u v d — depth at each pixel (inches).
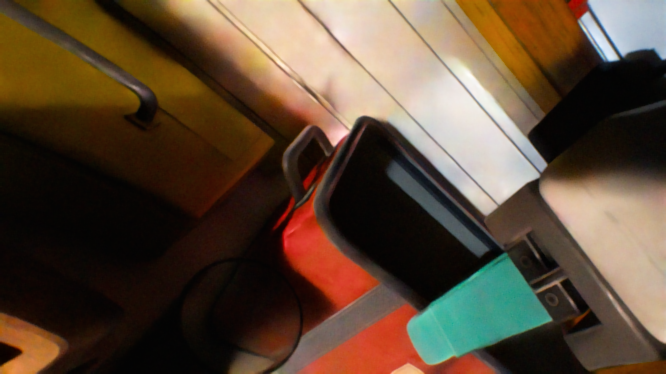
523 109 22.79
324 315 13.89
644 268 3.03
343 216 23.79
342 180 22.51
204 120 16.91
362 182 22.55
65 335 7.55
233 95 23.48
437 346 6.83
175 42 21.94
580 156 3.20
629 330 3.28
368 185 22.64
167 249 15.02
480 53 21.26
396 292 12.72
